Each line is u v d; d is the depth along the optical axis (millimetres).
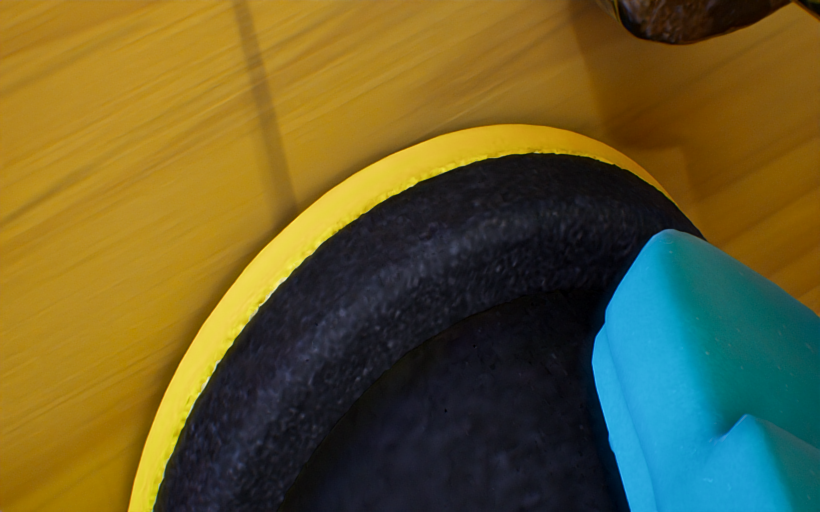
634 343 135
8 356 162
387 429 156
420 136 172
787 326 144
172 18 154
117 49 152
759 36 187
